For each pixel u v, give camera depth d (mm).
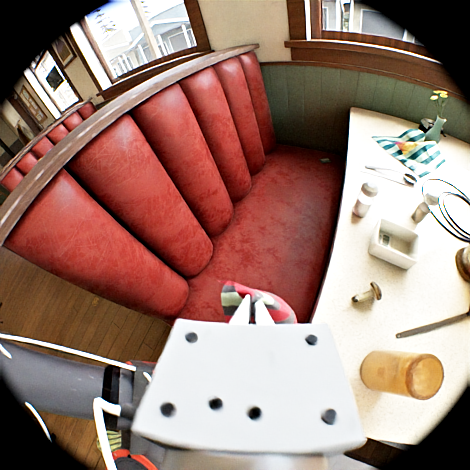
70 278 314
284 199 830
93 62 964
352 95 673
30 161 1000
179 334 89
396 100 572
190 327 93
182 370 70
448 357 196
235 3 477
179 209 537
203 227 752
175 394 59
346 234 377
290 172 916
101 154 304
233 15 534
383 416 187
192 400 57
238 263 714
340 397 53
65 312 1267
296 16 456
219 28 610
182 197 583
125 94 363
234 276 690
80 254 311
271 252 711
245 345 83
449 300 246
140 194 410
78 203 293
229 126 625
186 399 57
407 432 156
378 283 310
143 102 359
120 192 370
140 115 364
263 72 767
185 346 82
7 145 3127
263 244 735
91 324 1170
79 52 831
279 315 175
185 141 481
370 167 457
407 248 322
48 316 1277
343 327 287
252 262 705
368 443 526
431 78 393
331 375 63
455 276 263
